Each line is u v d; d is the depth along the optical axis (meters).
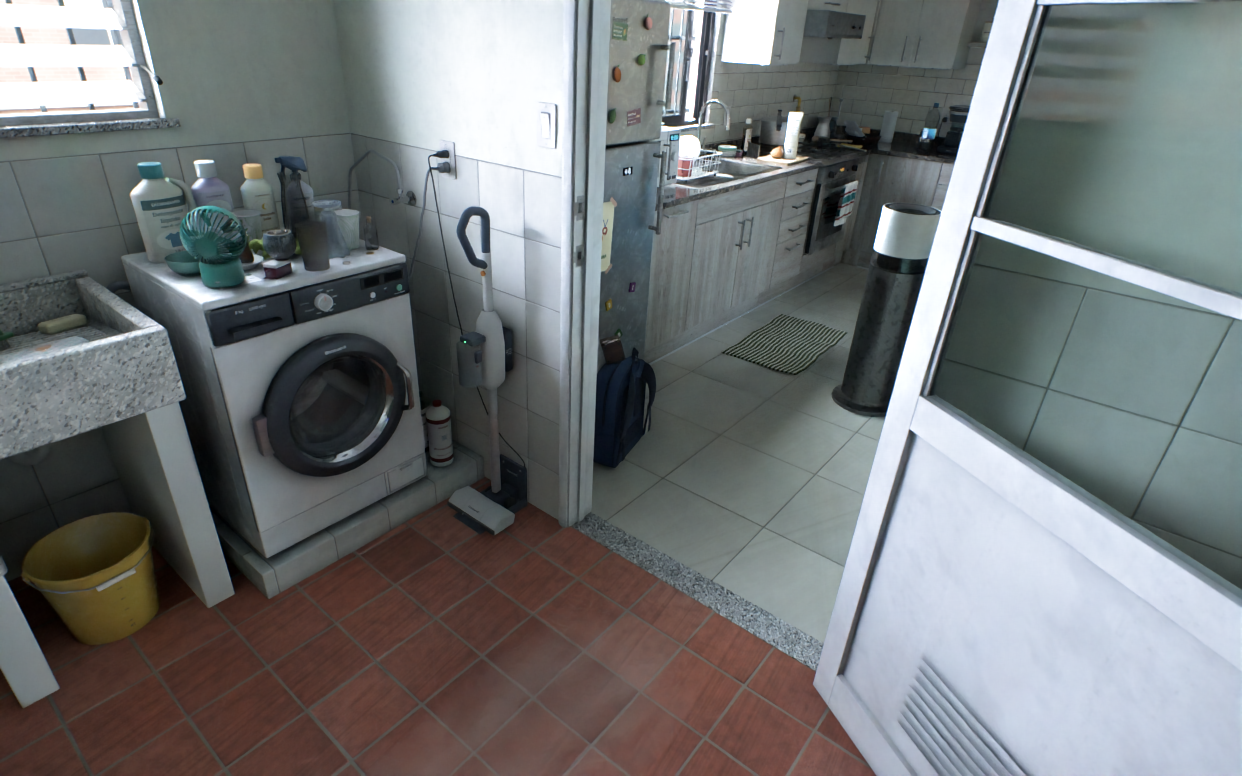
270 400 1.852
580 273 1.999
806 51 4.735
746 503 2.586
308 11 2.214
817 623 2.065
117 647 1.883
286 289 1.814
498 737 1.691
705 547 2.353
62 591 1.755
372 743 1.665
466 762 1.631
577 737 1.700
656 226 2.868
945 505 1.343
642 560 2.281
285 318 1.834
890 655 1.555
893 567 1.511
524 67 1.833
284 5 2.153
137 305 2.010
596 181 1.920
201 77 2.040
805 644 1.991
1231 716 0.904
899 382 1.404
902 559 1.480
